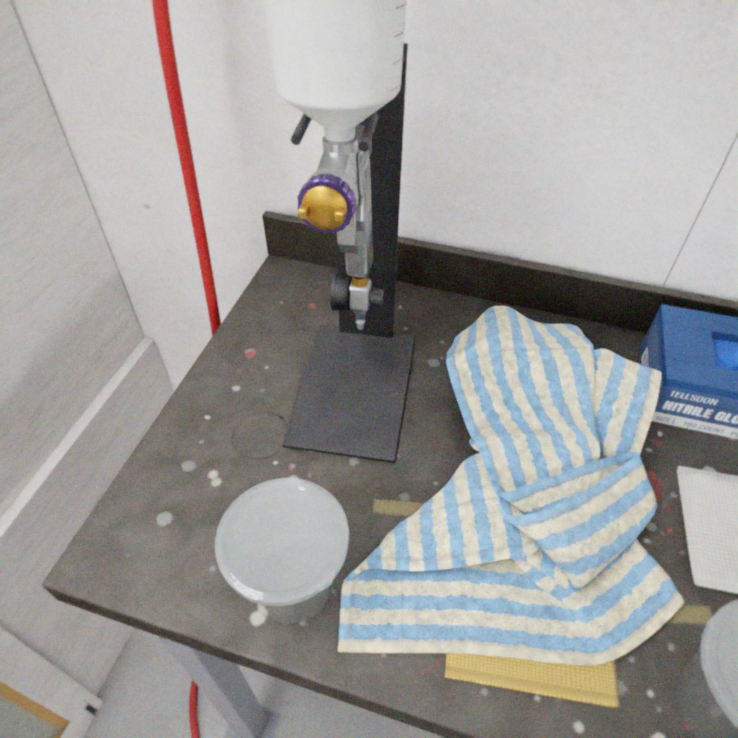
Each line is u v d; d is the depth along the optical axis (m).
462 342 0.683
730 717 0.500
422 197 0.781
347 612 0.550
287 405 0.715
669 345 0.682
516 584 0.565
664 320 0.710
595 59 0.605
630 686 0.515
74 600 0.570
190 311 1.105
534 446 0.610
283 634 0.541
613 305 0.785
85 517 1.121
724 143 0.625
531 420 0.645
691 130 0.626
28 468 0.973
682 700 0.508
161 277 1.059
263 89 0.738
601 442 0.632
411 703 0.505
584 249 0.765
